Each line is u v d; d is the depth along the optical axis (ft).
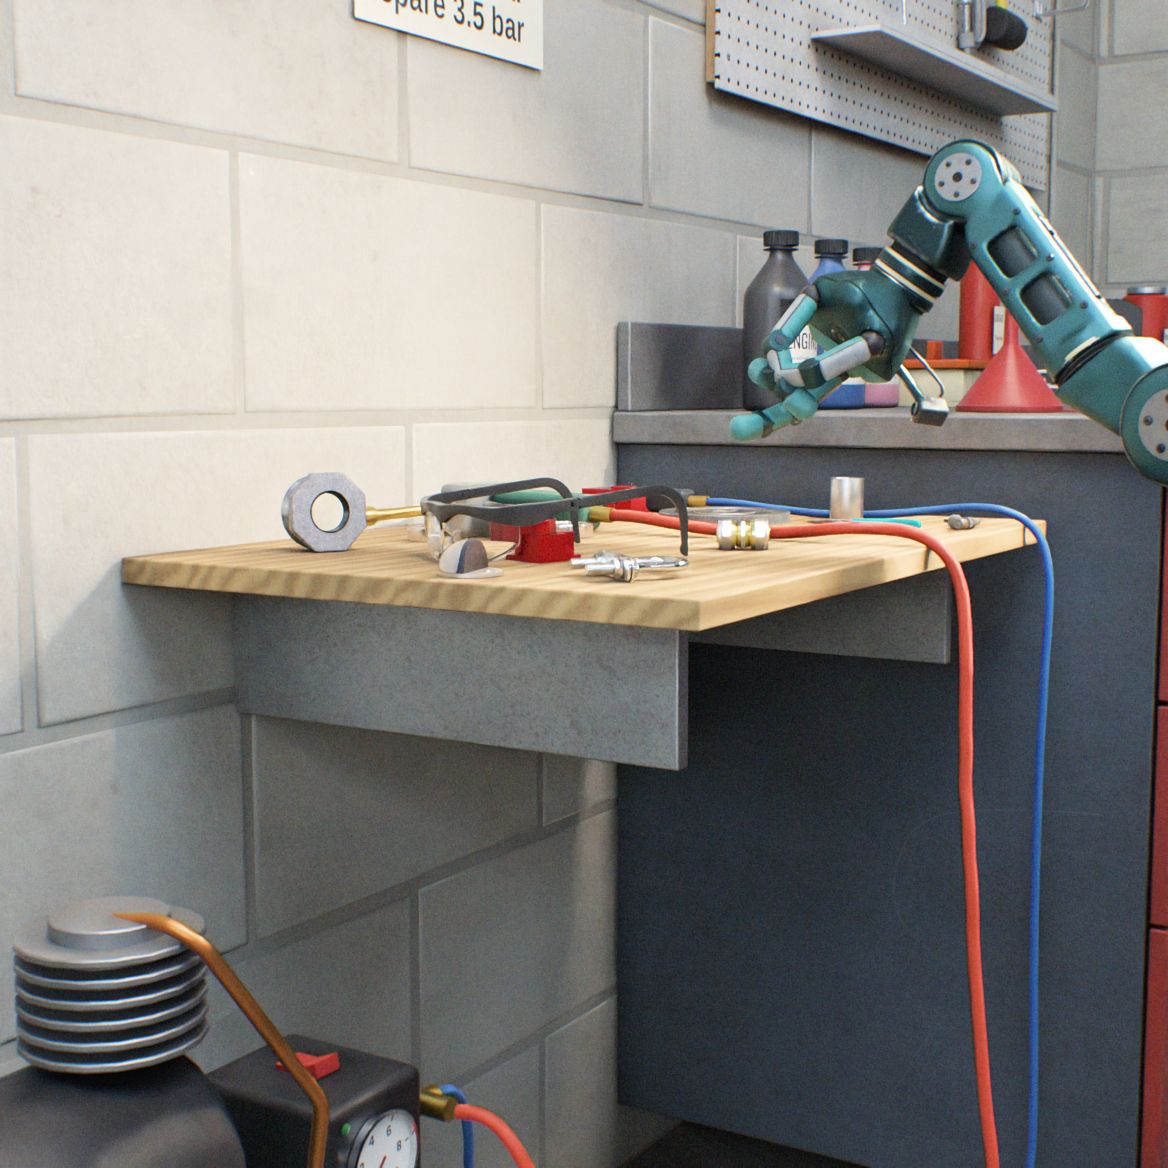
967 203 4.329
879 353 4.376
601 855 6.419
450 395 5.435
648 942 6.448
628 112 6.258
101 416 4.213
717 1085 6.351
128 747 4.354
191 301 4.446
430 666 4.293
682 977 6.384
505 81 5.584
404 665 4.336
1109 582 5.403
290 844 4.906
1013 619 5.579
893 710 5.832
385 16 5.020
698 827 6.283
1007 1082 5.750
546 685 4.113
